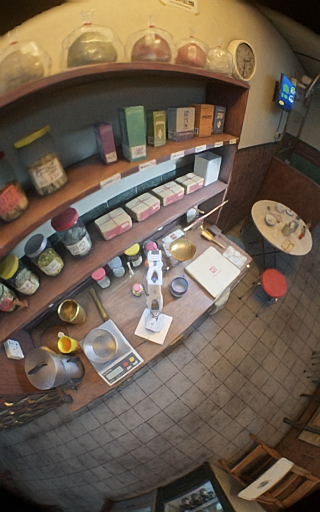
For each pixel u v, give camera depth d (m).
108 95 0.344
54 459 0.664
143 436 1.005
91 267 0.564
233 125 0.565
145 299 0.895
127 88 0.356
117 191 0.673
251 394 1.182
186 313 0.849
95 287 0.935
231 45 0.279
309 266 1.942
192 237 1.118
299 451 0.438
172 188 0.715
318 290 1.725
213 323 1.625
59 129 0.339
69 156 0.428
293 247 1.222
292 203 1.789
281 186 1.787
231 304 1.726
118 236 0.636
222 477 0.525
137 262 0.953
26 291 0.468
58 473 0.530
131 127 0.330
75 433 0.950
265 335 1.507
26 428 0.833
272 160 1.656
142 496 0.461
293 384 1.146
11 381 0.374
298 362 1.275
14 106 0.154
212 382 1.301
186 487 0.485
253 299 1.741
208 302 0.877
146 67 0.196
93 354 0.665
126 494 0.490
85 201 0.596
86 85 0.276
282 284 1.344
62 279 0.539
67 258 0.587
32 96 0.156
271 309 1.659
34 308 0.476
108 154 0.390
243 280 1.875
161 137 0.466
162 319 0.801
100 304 0.856
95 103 0.344
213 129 0.572
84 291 0.921
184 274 0.880
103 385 0.648
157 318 0.761
